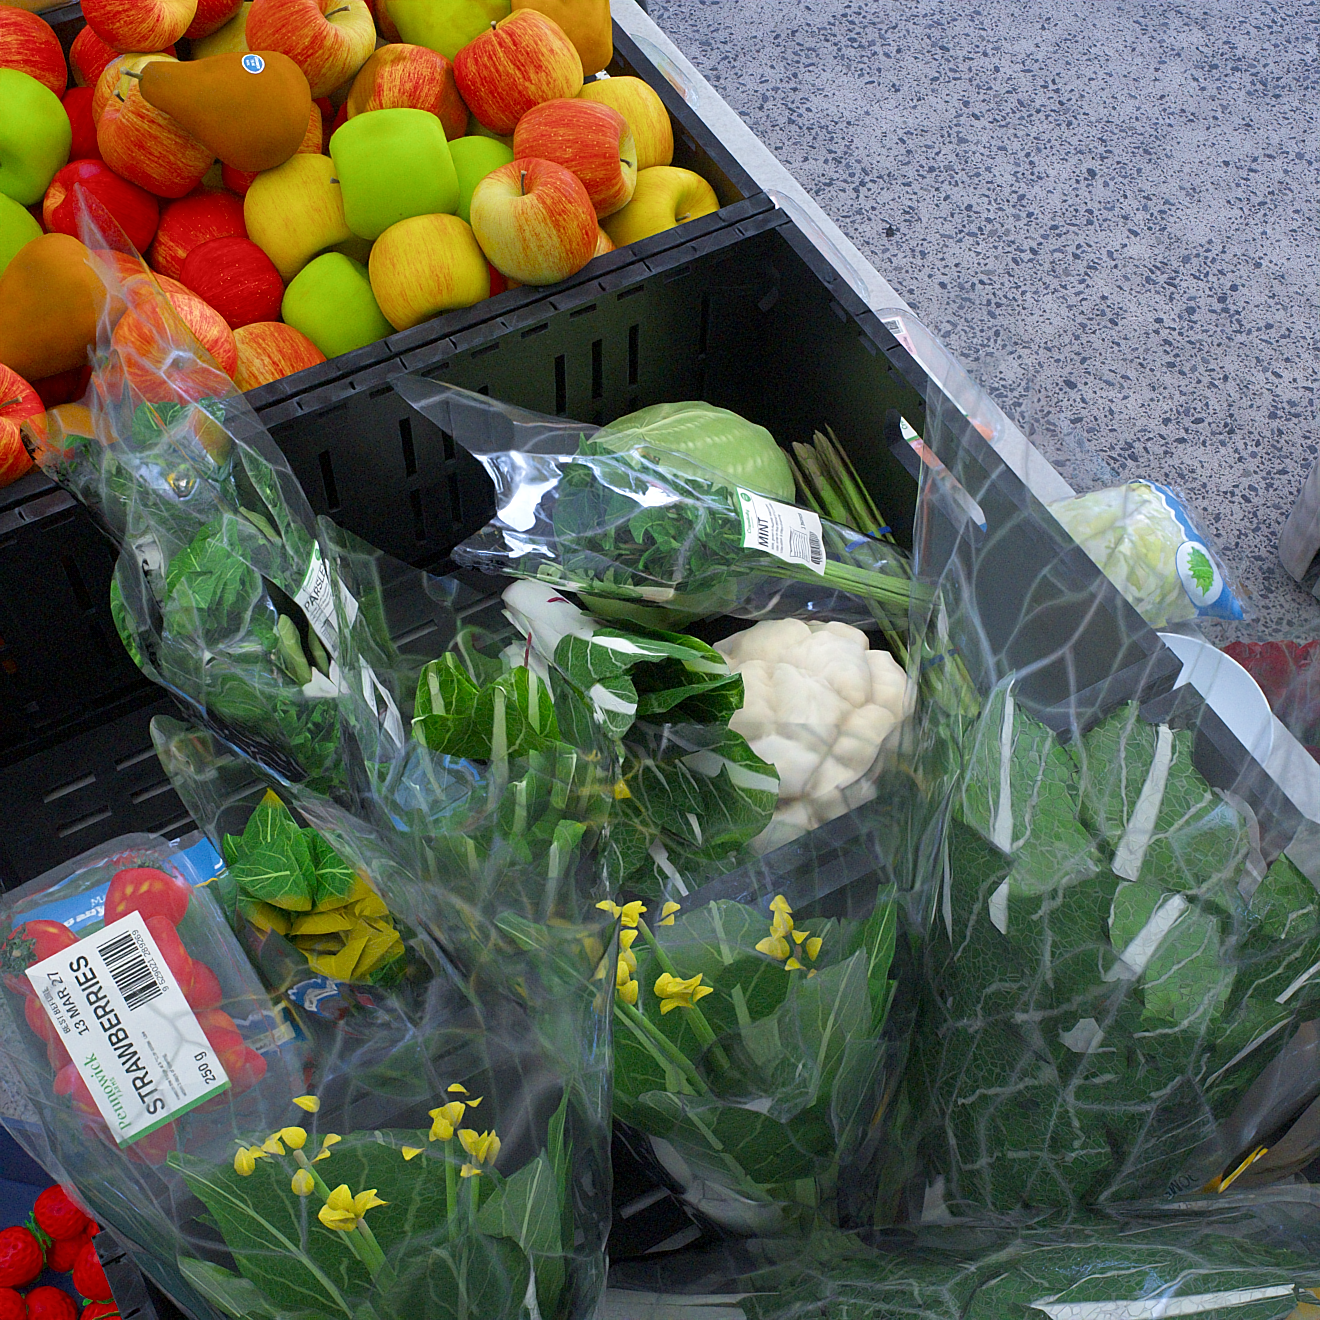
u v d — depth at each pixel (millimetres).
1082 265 2437
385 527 1124
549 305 1061
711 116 1474
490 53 1092
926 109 2609
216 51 1210
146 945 728
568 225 1036
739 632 1071
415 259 1041
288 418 1009
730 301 1134
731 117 1473
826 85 2634
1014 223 2480
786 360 1164
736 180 1124
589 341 1092
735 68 2652
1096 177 2535
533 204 1026
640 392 1156
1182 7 2751
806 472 1131
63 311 981
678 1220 961
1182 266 2439
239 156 1058
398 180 1038
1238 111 2619
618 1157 979
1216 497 2217
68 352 996
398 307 1051
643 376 1145
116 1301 742
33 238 1092
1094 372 2328
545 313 1057
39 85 1112
